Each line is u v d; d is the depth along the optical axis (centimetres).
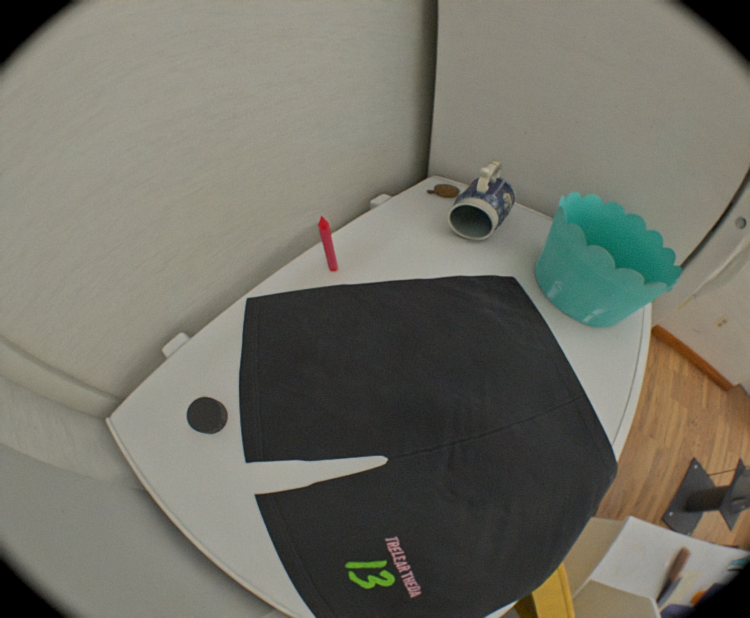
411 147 52.0
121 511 13.8
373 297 34.3
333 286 35.4
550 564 14.0
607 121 25.0
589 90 22.5
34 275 13.8
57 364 19.3
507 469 21.3
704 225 23.6
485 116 38.1
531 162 40.4
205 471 21.5
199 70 15.2
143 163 18.6
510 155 41.9
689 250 28.8
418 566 15.9
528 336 30.2
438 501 20.1
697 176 19.5
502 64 27.1
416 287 35.1
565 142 33.1
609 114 23.7
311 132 32.4
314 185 40.1
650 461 75.1
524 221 44.7
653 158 23.9
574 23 12.8
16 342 13.3
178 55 12.0
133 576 6.7
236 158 27.1
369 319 32.3
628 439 84.9
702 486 52.9
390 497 20.6
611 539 31.5
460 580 14.3
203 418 23.8
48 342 17.5
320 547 17.3
